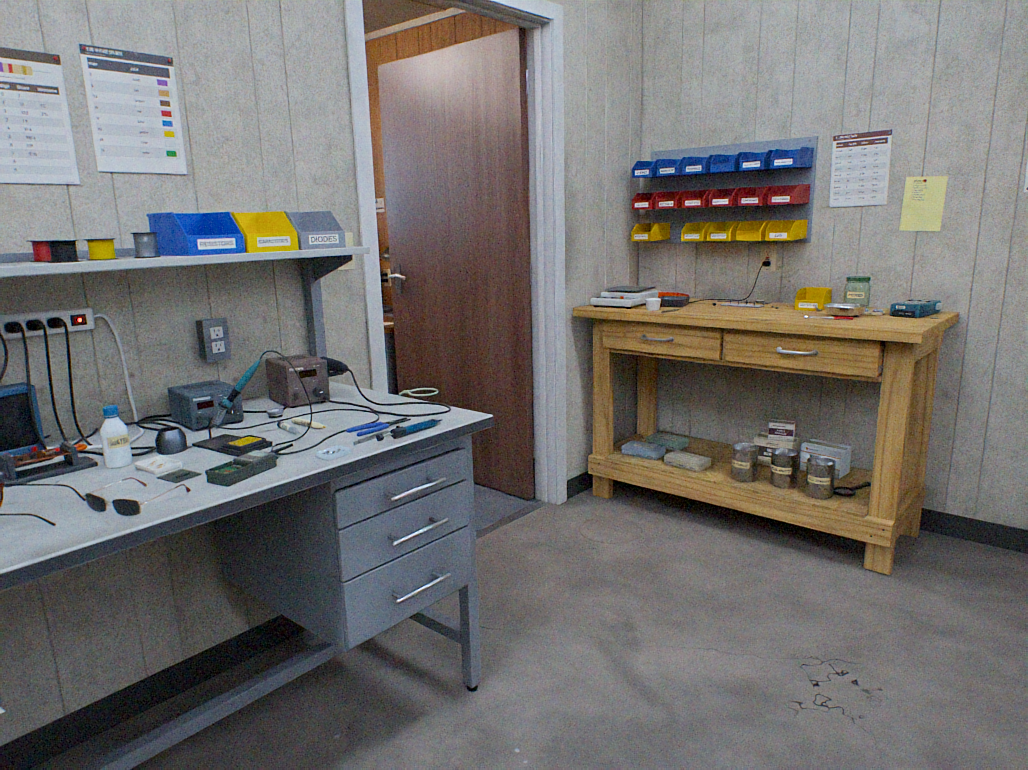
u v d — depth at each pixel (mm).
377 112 4632
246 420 1849
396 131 3525
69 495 1354
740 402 3380
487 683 2055
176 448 1586
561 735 1839
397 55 4416
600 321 3214
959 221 2674
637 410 3766
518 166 3040
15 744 1741
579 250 3203
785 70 2970
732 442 3446
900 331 2337
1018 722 1840
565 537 2985
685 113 3286
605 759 1754
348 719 1921
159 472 1456
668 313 2905
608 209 3330
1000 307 2642
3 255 1557
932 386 2749
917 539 2878
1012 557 2709
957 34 2570
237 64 1932
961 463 2823
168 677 2013
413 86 3384
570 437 3346
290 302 2149
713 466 3127
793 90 2968
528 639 2265
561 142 2986
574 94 3029
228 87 1922
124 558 1882
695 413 3546
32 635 1742
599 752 1777
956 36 2573
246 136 1978
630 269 3541
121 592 1888
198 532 2027
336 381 2312
